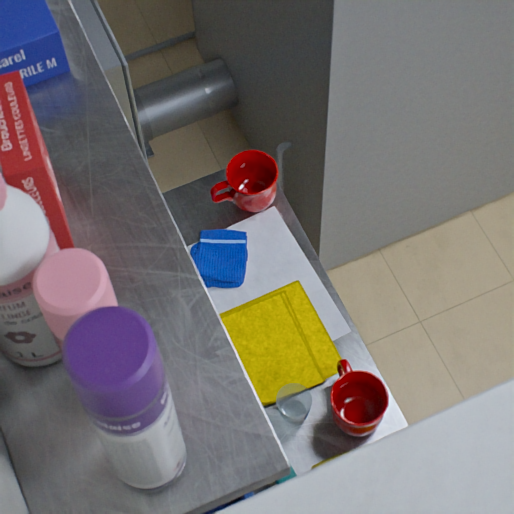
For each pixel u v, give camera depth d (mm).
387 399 1737
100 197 1033
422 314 2893
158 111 2964
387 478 731
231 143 3177
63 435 918
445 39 2223
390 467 734
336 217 2694
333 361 1864
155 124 2976
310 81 2299
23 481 899
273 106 2690
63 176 1046
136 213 1023
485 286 2929
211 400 930
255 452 907
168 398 773
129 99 1678
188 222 2011
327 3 1998
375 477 731
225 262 1947
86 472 902
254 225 2004
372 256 2983
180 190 2045
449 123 2537
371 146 2467
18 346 903
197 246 1971
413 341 2856
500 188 2983
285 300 1920
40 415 927
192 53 3344
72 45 1124
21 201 792
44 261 775
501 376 2801
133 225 1017
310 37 2179
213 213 2019
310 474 733
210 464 903
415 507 720
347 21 2025
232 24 2767
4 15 1062
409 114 2420
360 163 2512
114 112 1081
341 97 2238
